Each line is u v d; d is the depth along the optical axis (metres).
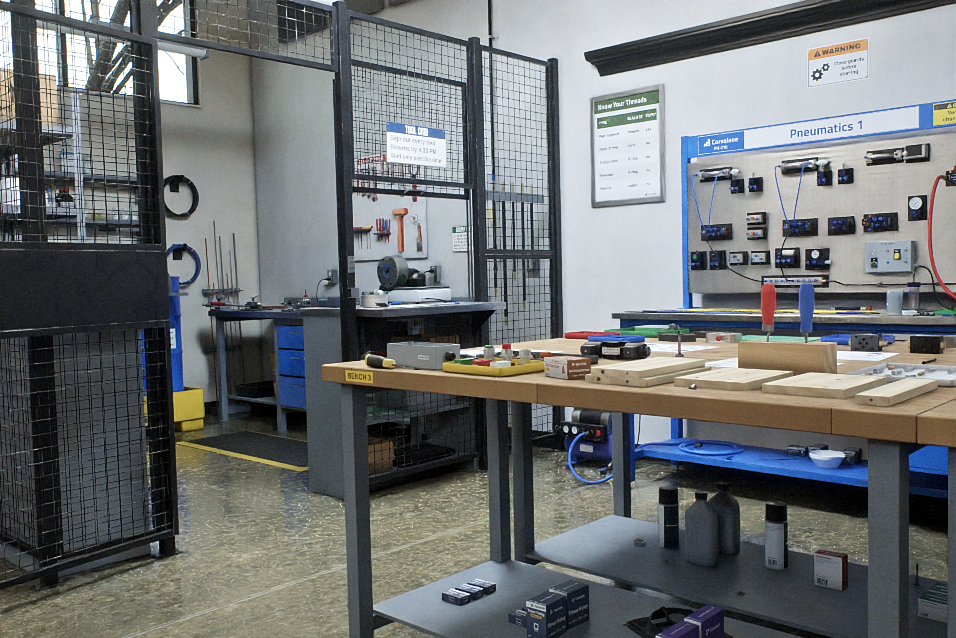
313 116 7.203
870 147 4.085
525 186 5.305
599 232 5.341
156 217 3.548
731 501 2.815
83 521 3.467
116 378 3.554
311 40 7.163
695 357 2.315
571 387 1.795
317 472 4.641
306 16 7.109
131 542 3.442
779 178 4.390
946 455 3.508
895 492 1.407
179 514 4.283
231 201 7.661
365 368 2.244
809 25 4.382
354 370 2.271
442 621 2.336
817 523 3.871
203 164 7.458
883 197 4.050
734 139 4.544
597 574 2.689
